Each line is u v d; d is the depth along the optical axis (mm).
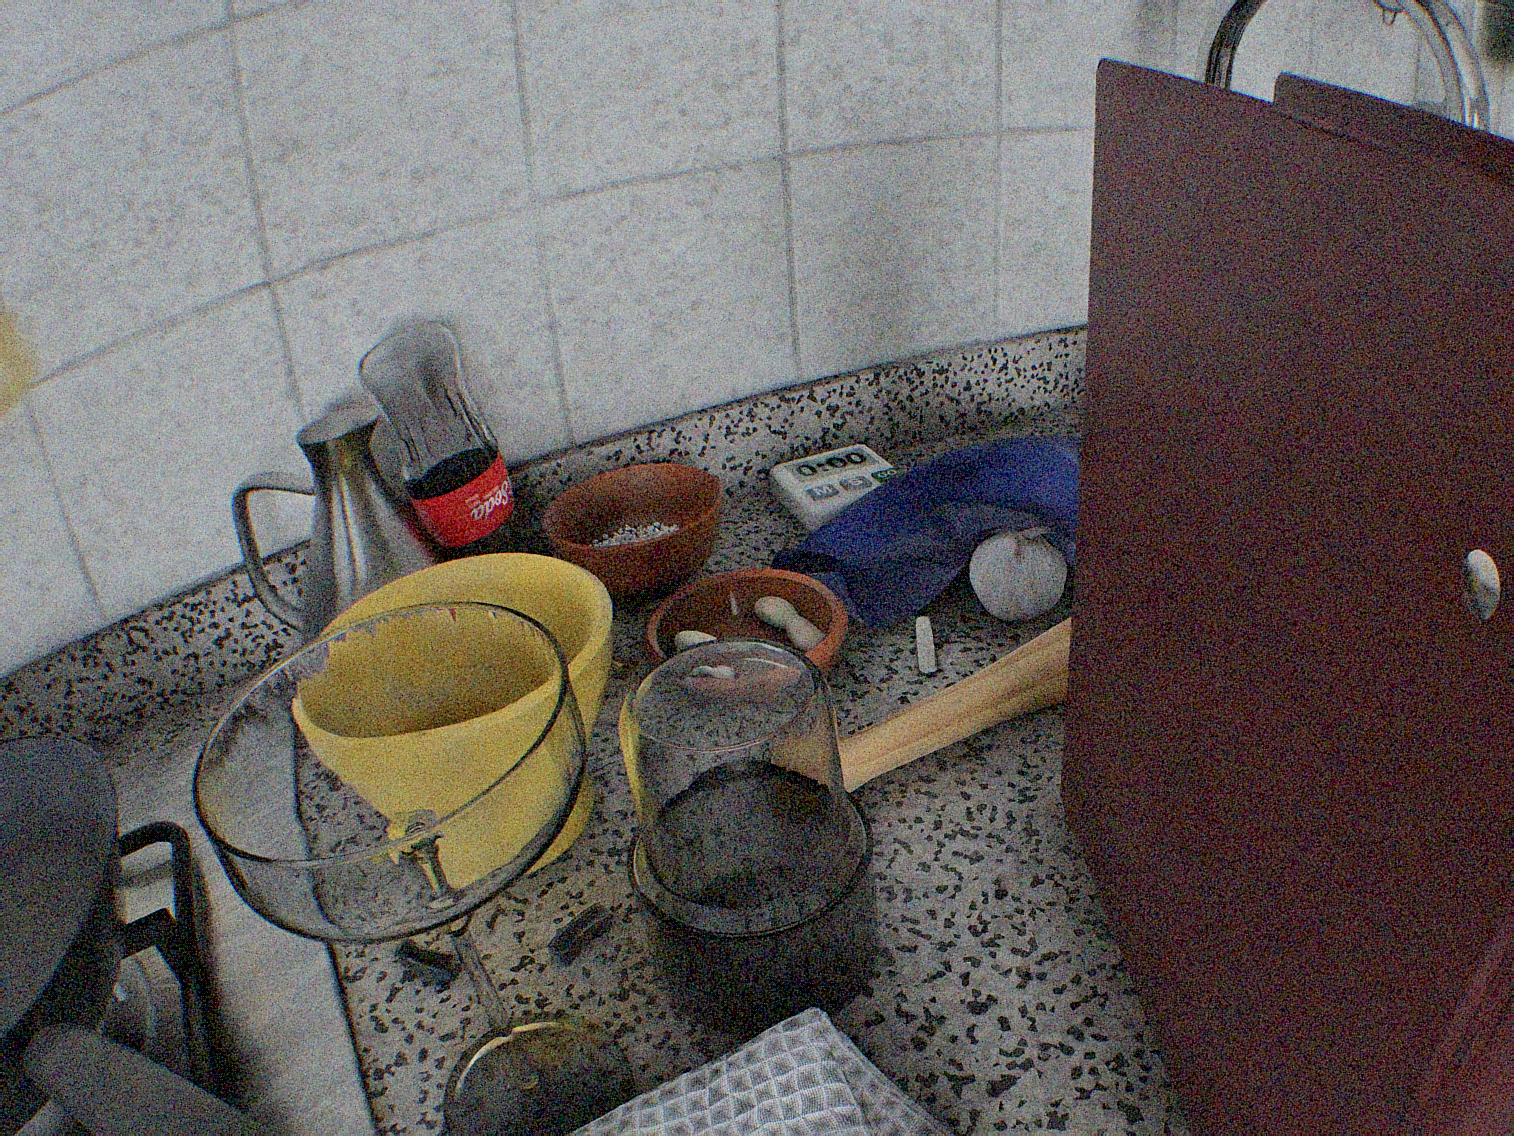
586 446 616
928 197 642
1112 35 630
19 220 342
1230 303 231
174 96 361
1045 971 403
